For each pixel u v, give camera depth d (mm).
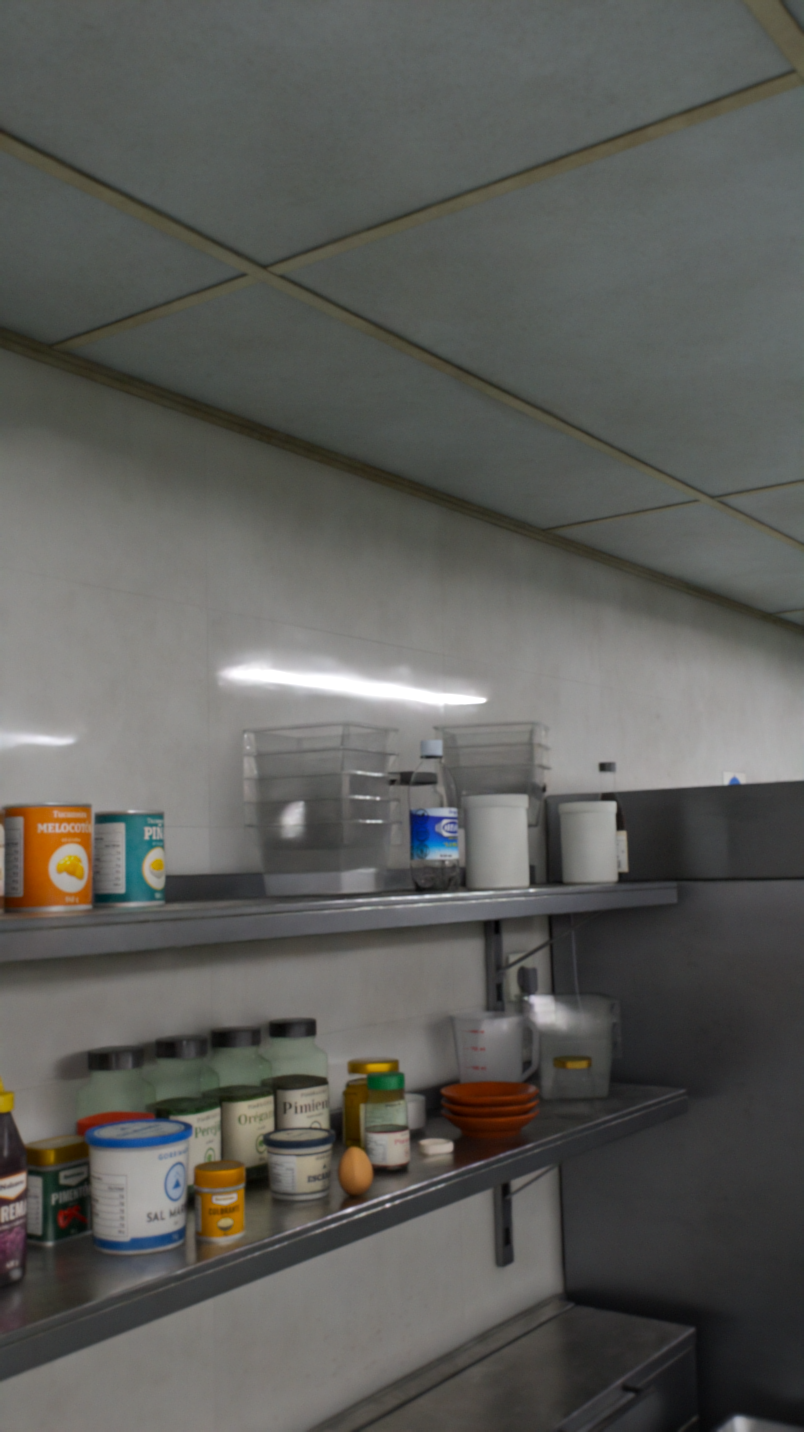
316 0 1049
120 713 1777
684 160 1301
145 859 1593
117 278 1523
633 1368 2155
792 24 1090
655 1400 2203
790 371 1871
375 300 1599
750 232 1454
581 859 2304
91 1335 1279
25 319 1629
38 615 1680
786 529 2770
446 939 2346
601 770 2435
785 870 2366
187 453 1922
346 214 1389
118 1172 1439
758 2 1061
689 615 3317
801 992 2335
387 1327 2123
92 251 1456
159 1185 1446
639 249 1486
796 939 2346
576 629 2832
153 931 1384
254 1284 1891
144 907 1527
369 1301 2092
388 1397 2058
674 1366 2268
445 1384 2109
